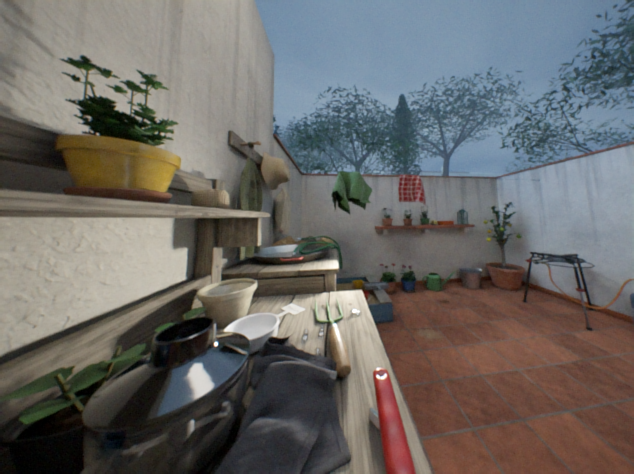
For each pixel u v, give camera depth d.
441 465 0.679
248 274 0.644
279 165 1.008
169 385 0.174
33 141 0.232
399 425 0.176
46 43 0.273
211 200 0.447
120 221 0.365
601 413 0.849
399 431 0.171
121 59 0.370
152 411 0.157
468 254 2.650
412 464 0.150
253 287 0.480
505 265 2.396
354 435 0.215
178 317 0.431
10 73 0.242
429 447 0.733
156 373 0.181
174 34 0.495
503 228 2.297
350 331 0.413
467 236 2.675
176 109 0.498
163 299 0.394
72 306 0.297
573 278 1.929
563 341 1.337
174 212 0.258
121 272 0.365
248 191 0.777
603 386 0.982
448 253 2.610
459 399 0.924
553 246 2.101
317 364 0.308
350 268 2.407
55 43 0.282
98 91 0.333
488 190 2.796
